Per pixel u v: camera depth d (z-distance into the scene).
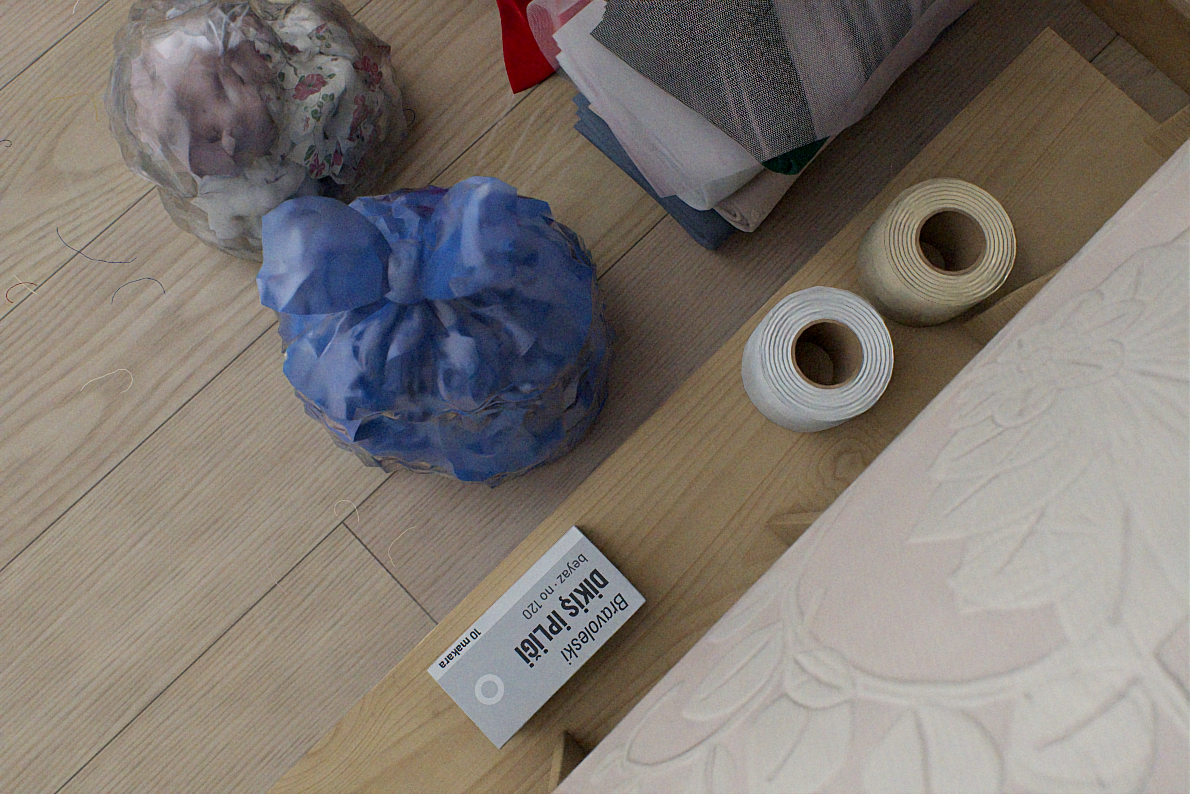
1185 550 0.090
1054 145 0.827
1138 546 0.092
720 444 0.782
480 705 0.687
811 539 0.138
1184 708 0.081
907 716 0.094
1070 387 0.113
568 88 0.889
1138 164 0.824
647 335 0.850
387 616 0.808
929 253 0.810
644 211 0.869
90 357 0.843
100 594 0.809
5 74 0.887
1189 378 0.102
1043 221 0.815
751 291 0.857
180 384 0.840
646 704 0.136
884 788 0.090
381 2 0.902
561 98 0.887
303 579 0.812
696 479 0.777
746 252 0.863
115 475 0.826
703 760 0.107
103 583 0.811
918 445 0.133
